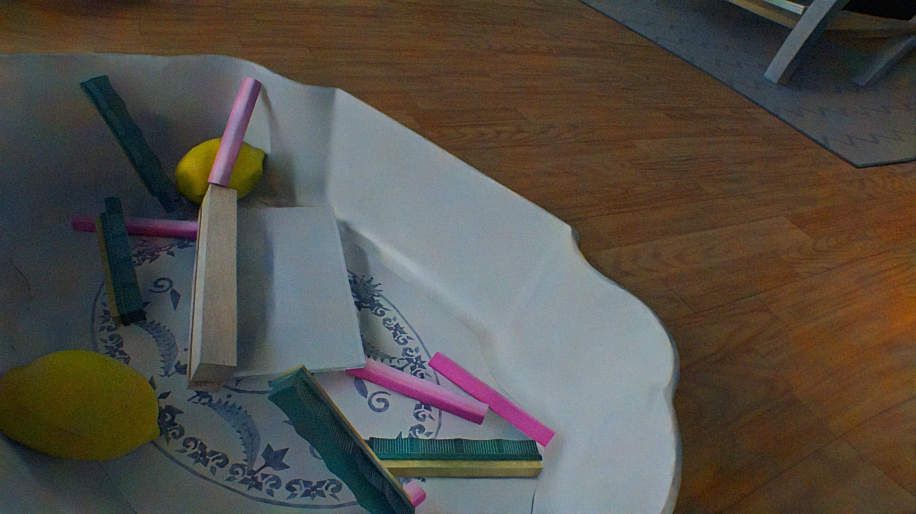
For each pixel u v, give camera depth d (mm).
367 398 321
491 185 340
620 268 535
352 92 708
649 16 1516
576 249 301
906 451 426
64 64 350
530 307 340
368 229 430
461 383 332
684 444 385
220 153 384
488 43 987
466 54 915
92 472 251
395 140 375
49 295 324
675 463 205
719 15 1871
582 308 299
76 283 336
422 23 998
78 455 230
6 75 330
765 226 674
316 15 915
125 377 245
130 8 784
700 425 402
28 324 305
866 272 646
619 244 567
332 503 269
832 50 1846
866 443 423
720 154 824
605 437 279
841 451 410
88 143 390
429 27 987
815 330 527
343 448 227
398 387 322
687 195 689
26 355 290
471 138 680
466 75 840
